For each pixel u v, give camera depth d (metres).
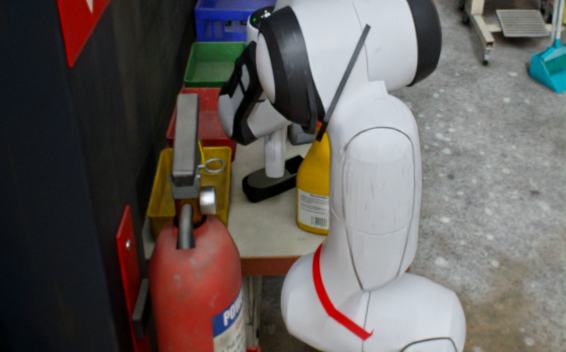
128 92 1.306
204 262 0.708
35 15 0.534
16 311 0.675
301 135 1.517
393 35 0.690
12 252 0.641
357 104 0.683
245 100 0.961
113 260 0.693
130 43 1.324
